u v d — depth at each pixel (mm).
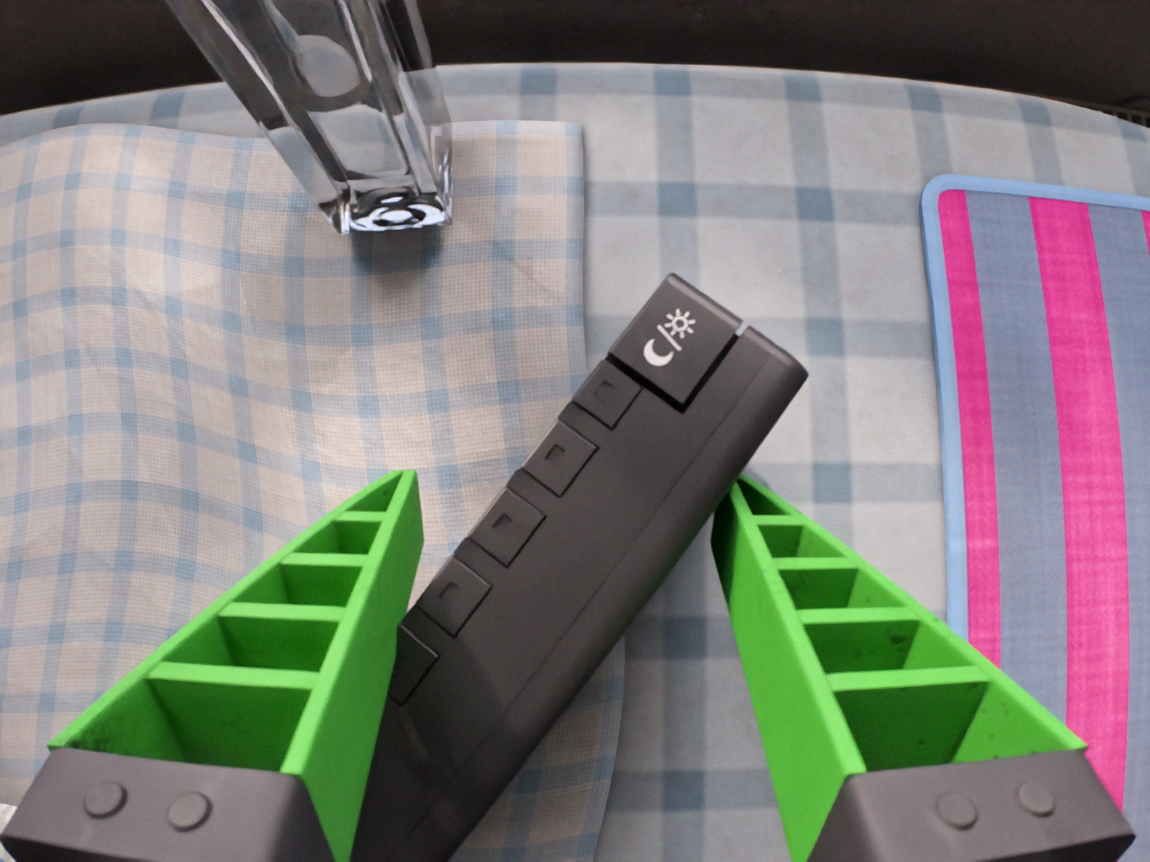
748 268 195
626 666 181
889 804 65
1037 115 202
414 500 128
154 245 197
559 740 177
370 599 97
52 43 337
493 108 203
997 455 185
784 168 200
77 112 206
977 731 84
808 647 87
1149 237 194
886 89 204
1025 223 195
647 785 177
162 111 205
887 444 188
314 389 191
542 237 195
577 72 205
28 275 196
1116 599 179
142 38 346
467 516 185
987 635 179
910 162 200
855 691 81
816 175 199
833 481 187
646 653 182
